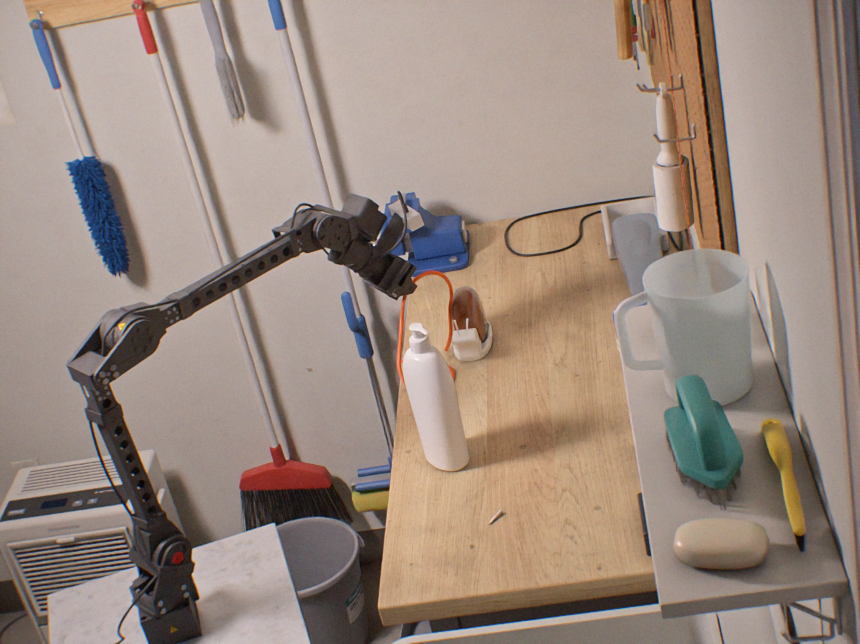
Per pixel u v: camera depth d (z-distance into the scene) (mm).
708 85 1768
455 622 2192
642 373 1674
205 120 3099
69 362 2255
